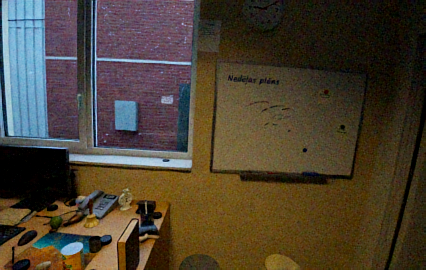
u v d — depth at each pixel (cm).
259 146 132.7
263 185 138.3
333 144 133.0
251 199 139.8
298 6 120.0
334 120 130.4
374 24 121.8
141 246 90.5
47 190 116.3
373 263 130.2
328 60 125.3
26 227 96.4
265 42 123.4
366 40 123.4
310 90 127.2
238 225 142.9
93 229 100.3
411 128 114.2
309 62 125.5
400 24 119.5
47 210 113.8
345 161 135.0
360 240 143.6
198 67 125.5
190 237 144.1
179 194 138.8
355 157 134.1
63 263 69.5
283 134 131.6
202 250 145.9
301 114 129.6
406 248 121.8
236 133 131.2
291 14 120.8
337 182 138.5
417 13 108.3
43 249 82.3
